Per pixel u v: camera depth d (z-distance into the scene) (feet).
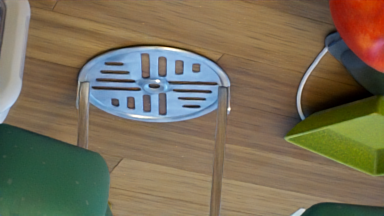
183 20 1.831
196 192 2.537
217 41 1.893
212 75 1.998
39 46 1.926
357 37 1.522
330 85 2.031
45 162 0.343
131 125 2.214
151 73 1.997
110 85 2.045
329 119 2.031
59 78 2.035
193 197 2.567
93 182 0.348
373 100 1.963
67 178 0.342
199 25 1.845
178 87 2.045
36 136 0.353
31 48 1.933
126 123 2.206
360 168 2.239
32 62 1.980
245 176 2.442
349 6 1.510
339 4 1.530
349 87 2.036
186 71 1.986
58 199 0.335
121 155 2.353
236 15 1.812
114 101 2.116
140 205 2.624
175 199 2.582
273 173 2.422
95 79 2.029
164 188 2.520
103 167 0.360
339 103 2.098
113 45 1.915
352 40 1.538
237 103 2.110
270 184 2.480
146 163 2.389
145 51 1.917
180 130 2.229
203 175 2.443
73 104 2.133
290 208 2.615
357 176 2.424
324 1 1.765
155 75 2.004
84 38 1.896
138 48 1.907
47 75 2.025
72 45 1.919
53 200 0.334
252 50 1.918
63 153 0.350
